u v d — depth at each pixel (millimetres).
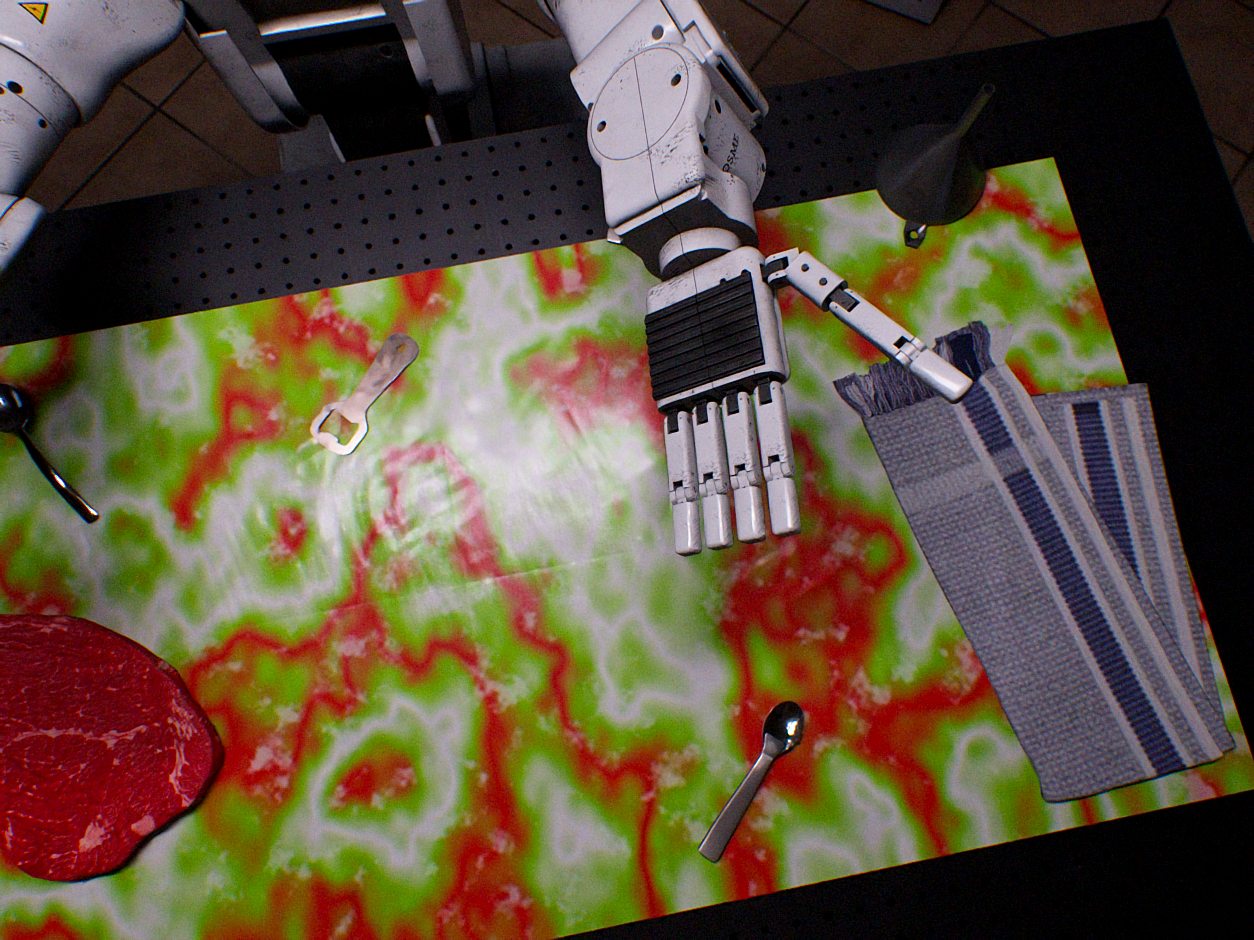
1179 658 583
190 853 567
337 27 632
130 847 553
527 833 569
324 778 577
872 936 556
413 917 558
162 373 637
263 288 652
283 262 658
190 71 1601
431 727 583
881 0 1593
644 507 615
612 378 635
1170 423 627
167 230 663
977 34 1611
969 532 605
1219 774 575
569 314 646
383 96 715
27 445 610
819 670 590
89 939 556
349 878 563
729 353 400
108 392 634
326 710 586
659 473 620
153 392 634
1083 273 652
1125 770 566
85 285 653
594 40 492
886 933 556
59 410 631
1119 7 1622
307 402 632
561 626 597
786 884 562
